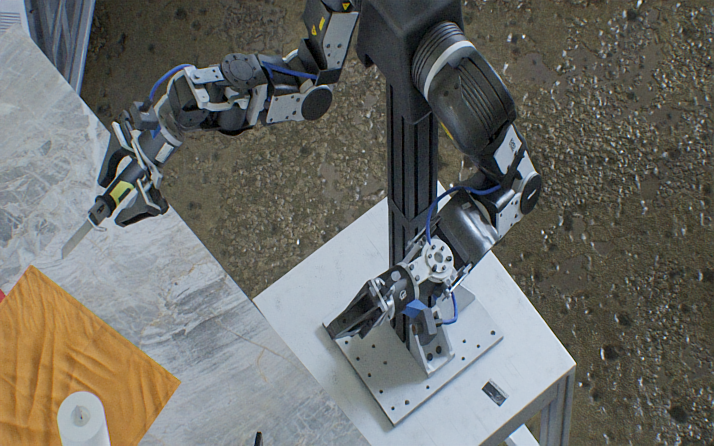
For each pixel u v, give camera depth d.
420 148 3.470
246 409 3.538
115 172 3.466
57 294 3.650
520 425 3.836
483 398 3.807
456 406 3.800
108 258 3.684
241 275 4.514
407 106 3.300
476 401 3.804
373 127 4.692
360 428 3.783
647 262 4.510
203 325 3.617
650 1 4.844
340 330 3.179
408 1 3.236
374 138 4.680
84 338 3.607
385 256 3.954
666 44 4.785
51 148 3.798
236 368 3.575
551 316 4.451
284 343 3.597
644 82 4.735
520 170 3.365
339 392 3.819
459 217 3.313
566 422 3.957
